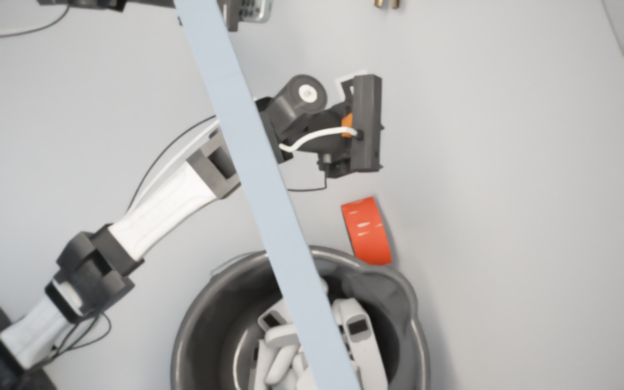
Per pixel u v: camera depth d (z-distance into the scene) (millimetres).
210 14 1546
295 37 2592
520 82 2586
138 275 2565
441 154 2578
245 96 1540
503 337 2556
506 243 2567
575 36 2591
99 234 2175
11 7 2597
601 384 2550
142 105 2585
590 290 2561
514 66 2588
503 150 2578
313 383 2441
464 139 2579
